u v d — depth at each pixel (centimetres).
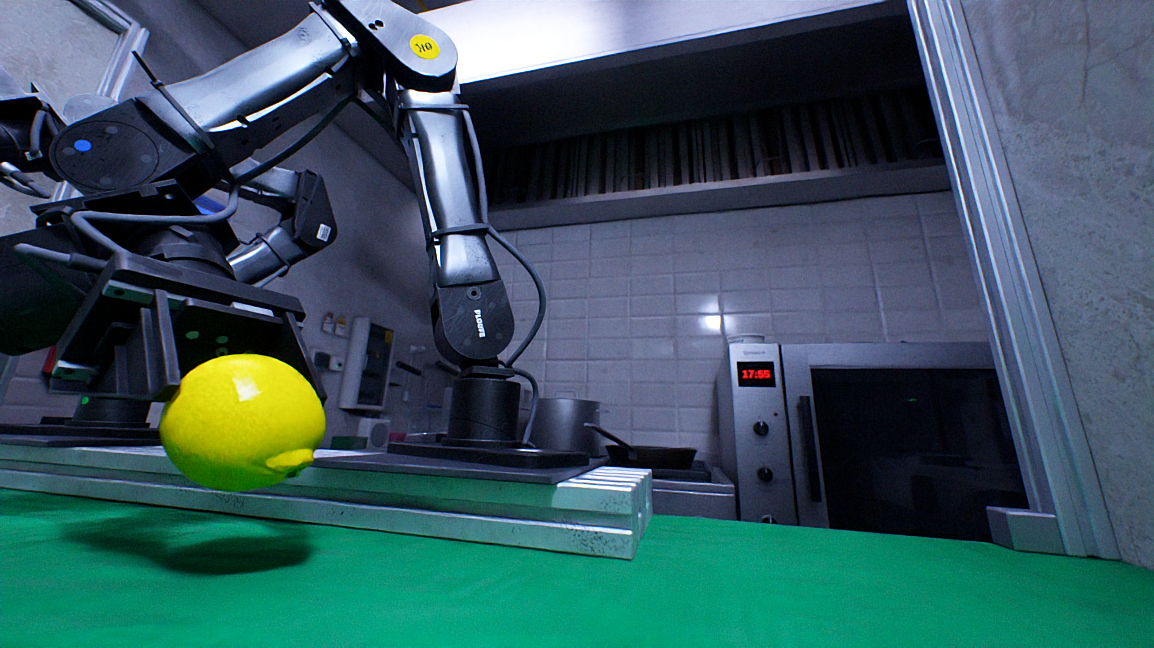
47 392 163.8
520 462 29.9
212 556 23.4
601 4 137.4
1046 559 29.8
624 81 185.8
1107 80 29.8
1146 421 28.1
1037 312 35.3
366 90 45.5
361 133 315.4
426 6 217.6
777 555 28.1
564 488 27.5
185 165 32.5
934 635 17.3
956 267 169.5
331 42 38.2
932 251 173.4
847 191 182.0
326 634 15.4
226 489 19.7
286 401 20.5
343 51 38.6
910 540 34.0
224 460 18.7
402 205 376.7
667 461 119.8
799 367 113.8
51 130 48.5
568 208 205.1
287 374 21.6
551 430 156.2
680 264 199.7
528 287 217.3
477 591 20.0
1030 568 27.4
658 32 128.2
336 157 306.4
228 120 33.7
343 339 305.9
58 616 15.9
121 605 17.1
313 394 22.3
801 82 182.7
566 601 19.2
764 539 32.4
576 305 207.7
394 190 367.0
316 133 42.1
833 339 173.9
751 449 111.4
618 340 197.3
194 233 31.5
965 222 40.5
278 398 20.3
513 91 193.8
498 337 38.0
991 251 37.4
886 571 25.6
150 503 35.6
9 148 45.2
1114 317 29.9
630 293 202.1
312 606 17.7
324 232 67.8
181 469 19.0
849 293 177.1
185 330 24.8
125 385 21.3
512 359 43.2
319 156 292.0
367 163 336.6
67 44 81.3
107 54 86.9
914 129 172.5
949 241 172.8
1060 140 33.6
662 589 21.2
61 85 80.2
